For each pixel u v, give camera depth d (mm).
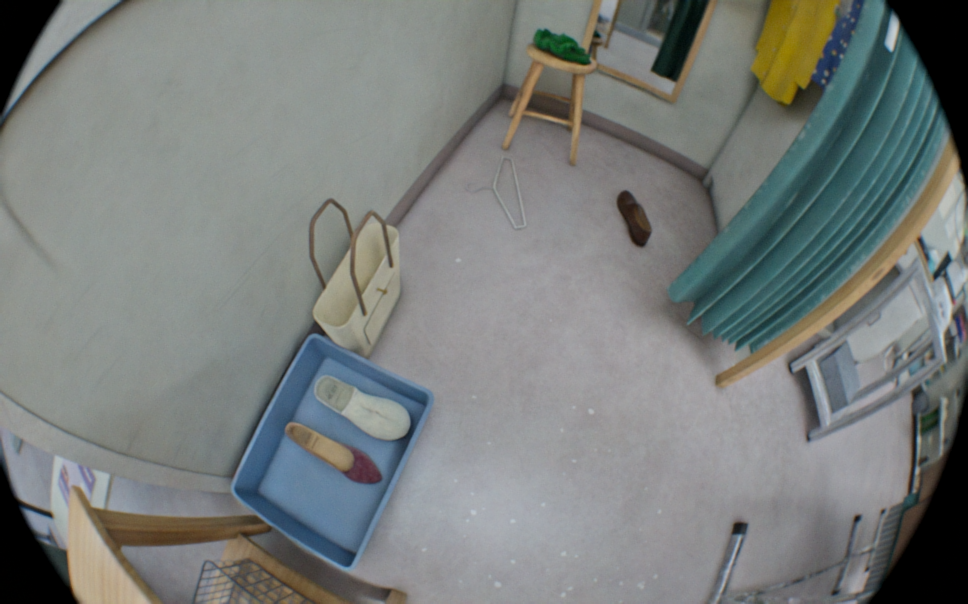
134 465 272
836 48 277
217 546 517
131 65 143
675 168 1543
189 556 461
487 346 936
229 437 560
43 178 81
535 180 1312
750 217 537
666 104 1307
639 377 924
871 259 330
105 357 230
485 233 1140
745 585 507
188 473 418
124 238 239
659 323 1028
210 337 460
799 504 646
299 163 545
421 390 728
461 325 961
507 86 1605
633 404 879
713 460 786
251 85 348
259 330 603
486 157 1358
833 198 345
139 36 128
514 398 867
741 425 847
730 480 745
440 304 988
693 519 686
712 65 1013
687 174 1537
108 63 108
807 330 552
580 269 1105
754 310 674
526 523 695
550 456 792
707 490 734
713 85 1090
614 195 1330
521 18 1248
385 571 594
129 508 452
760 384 931
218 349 488
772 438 815
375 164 821
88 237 178
